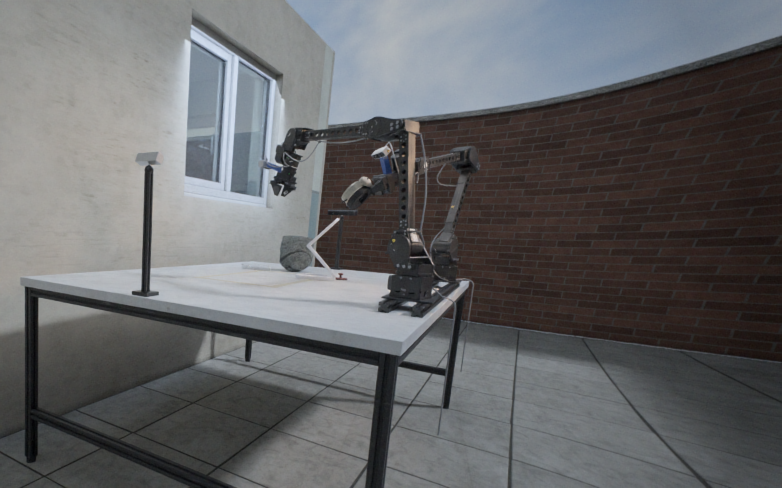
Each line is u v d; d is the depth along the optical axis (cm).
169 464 137.0
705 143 442.5
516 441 219.9
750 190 436.2
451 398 272.0
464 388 291.9
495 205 508.4
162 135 251.3
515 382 311.6
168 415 224.5
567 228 478.9
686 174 446.1
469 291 529.6
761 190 434.8
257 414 231.2
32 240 193.3
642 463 217.2
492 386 299.3
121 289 147.3
